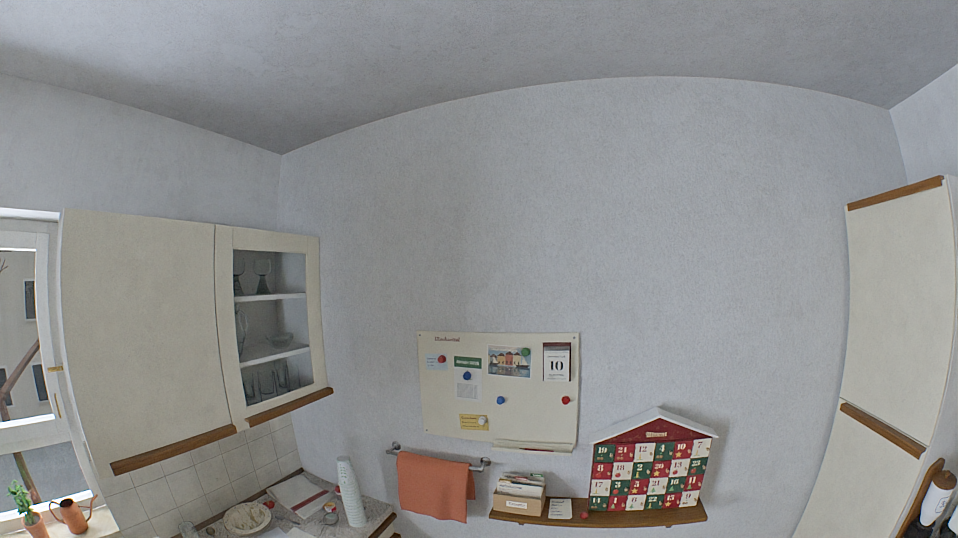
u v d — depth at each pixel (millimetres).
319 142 1309
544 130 997
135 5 267
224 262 840
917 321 288
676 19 581
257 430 1159
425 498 1034
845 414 555
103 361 414
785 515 652
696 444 759
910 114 349
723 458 786
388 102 1074
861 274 556
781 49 538
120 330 479
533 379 993
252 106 908
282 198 1383
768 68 650
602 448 854
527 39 756
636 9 581
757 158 767
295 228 1344
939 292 207
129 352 497
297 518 979
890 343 395
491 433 1035
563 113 976
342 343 1247
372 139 1210
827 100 628
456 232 1090
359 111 1111
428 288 1122
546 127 995
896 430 288
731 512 748
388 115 1175
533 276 1009
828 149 652
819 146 667
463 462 1020
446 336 1087
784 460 694
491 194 1053
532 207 1011
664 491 780
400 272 1158
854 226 580
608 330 934
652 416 818
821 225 683
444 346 1089
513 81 982
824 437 634
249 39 578
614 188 929
